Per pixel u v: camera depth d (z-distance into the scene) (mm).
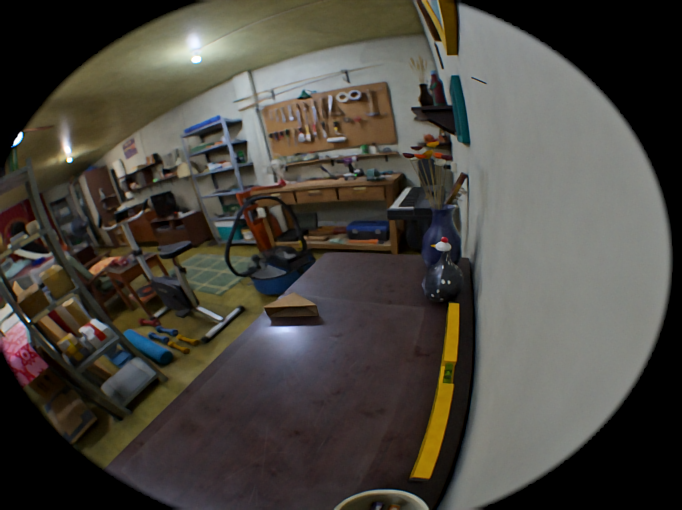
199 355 1455
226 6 674
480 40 169
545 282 153
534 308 168
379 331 502
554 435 66
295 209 3062
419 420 295
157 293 1857
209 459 249
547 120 114
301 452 267
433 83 844
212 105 2554
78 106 1295
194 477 209
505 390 180
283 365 446
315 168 2646
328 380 400
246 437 296
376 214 2708
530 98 127
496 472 97
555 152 119
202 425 316
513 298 235
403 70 1687
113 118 2170
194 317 1883
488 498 72
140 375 1166
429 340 452
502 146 263
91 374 1233
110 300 2349
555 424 73
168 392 1147
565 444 51
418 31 1299
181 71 1603
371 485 201
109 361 1388
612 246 70
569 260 116
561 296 122
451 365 352
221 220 3287
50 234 690
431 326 487
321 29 1289
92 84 1039
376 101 1964
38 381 814
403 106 1925
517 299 220
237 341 526
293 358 461
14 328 635
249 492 194
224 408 353
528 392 129
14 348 482
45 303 680
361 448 265
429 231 620
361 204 2705
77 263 1666
